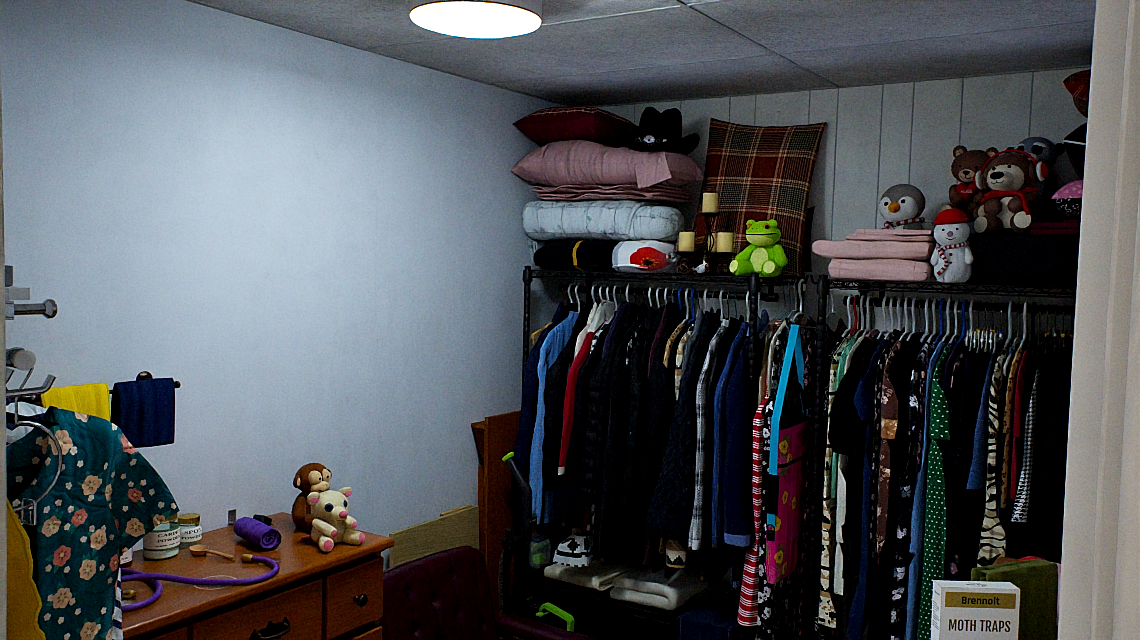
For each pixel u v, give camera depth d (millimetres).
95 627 1568
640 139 3350
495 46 2841
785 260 3051
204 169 2486
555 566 3597
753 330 3035
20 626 1044
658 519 3141
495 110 3495
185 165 2440
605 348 3345
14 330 2113
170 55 2390
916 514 2746
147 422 2217
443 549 3285
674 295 3425
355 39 2803
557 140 3558
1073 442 322
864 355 2956
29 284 2134
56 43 2156
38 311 1355
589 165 3396
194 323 2487
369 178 2981
